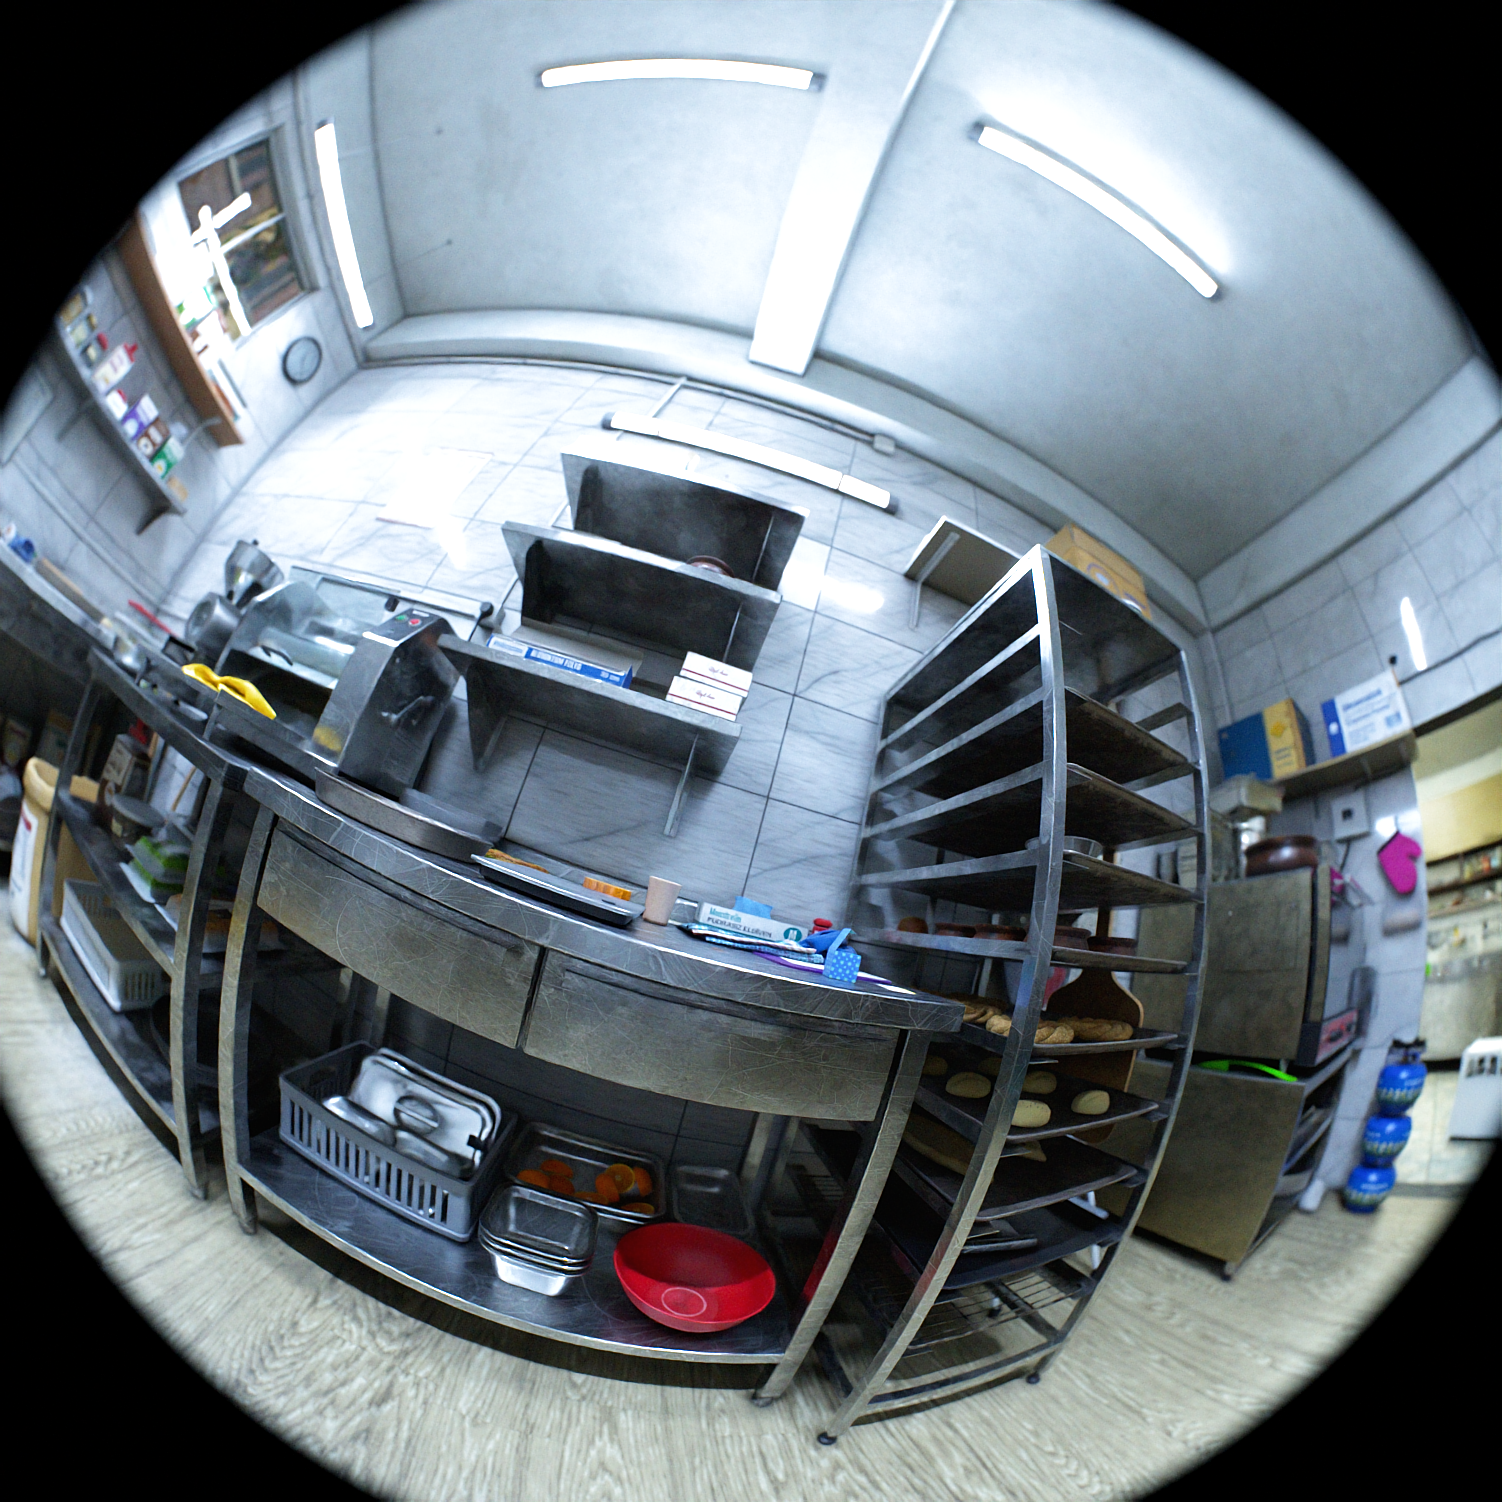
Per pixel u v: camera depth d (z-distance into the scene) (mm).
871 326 1498
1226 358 819
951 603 1512
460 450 1309
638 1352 272
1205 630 1932
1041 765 594
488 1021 413
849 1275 450
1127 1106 495
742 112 566
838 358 1705
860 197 790
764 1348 314
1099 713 621
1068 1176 458
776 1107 449
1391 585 642
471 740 957
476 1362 191
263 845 386
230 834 784
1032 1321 337
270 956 505
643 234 1169
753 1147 834
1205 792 615
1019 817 766
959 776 989
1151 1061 969
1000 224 835
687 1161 861
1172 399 1177
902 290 1282
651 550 1305
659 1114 890
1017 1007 450
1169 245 528
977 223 869
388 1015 751
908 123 516
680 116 581
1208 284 566
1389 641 699
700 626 1111
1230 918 915
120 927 326
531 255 1224
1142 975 1188
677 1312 372
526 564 940
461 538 1208
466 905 423
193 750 341
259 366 759
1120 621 738
